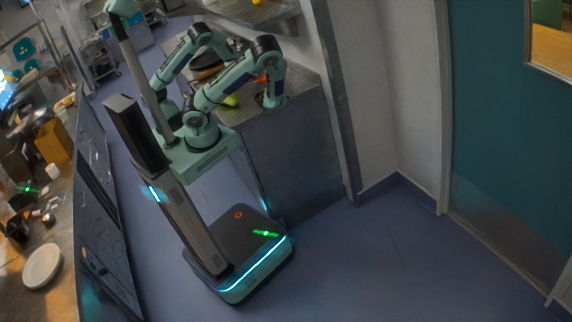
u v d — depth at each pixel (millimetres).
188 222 1758
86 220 1975
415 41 1686
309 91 2061
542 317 1526
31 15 4541
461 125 1794
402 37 1759
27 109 4685
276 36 2304
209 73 2559
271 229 2211
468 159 1867
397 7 1660
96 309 1546
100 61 7200
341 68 1895
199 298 2253
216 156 1612
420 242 2170
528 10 1068
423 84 1809
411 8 1576
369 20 1828
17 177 2041
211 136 1556
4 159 1936
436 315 1777
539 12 2557
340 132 2178
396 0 1636
